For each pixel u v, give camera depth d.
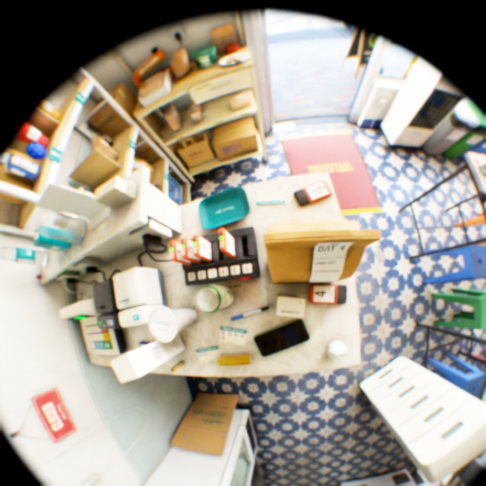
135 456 0.611
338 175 1.131
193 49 0.373
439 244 0.995
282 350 0.397
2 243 0.238
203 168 1.210
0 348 0.213
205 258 0.343
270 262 0.255
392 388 0.903
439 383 0.641
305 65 1.025
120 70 0.349
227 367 0.437
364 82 0.616
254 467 1.240
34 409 0.265
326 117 1.088
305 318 0.392
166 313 0.317
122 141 0.581
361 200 1.114
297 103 1.121
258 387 1.367
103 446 0.473
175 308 0.356
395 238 1.086
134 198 0.268
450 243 0.966
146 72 0.400
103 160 0.486
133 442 0.648
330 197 0.362
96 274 0.527
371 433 1.188
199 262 0.375
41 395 0.305
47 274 0.375
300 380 1.296
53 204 0.185
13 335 0.269
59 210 0.209
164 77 0.432
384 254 1.116
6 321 0.251
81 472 0.304
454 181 0.880
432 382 0.687
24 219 0.271
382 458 1.162
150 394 0.928
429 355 1.062
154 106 0.533
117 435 0.576
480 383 0.590
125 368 0.266
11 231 0.257
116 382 0.705
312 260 0.243
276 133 1.195
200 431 1.005
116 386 0.697
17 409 0.204
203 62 0.396
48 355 0.393
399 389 0.850
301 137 1.153
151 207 0.307
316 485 1.325
